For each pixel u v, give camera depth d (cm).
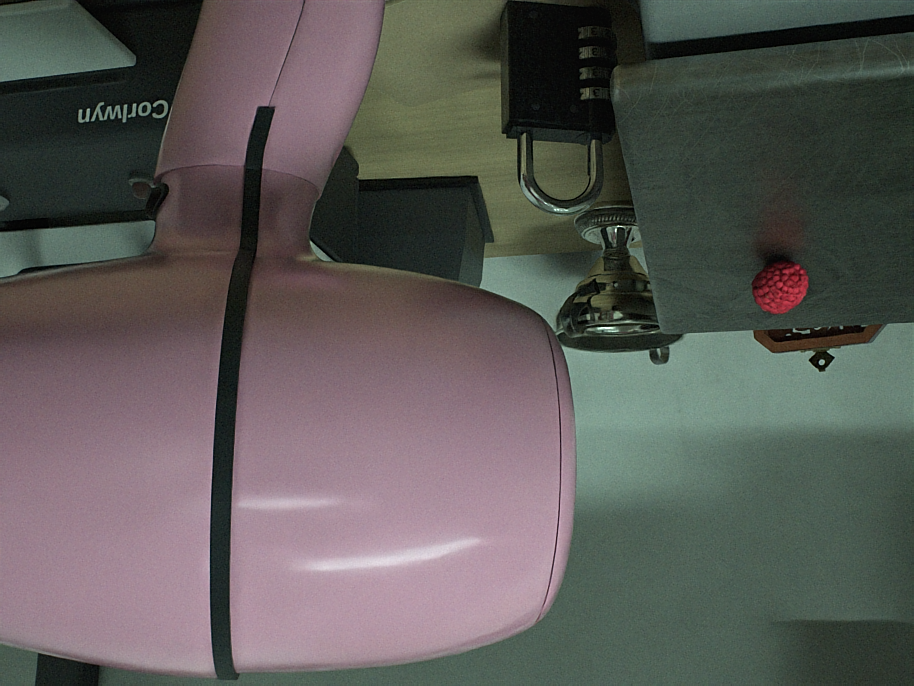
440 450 18.9
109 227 50.3
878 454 72.6
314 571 18.7
